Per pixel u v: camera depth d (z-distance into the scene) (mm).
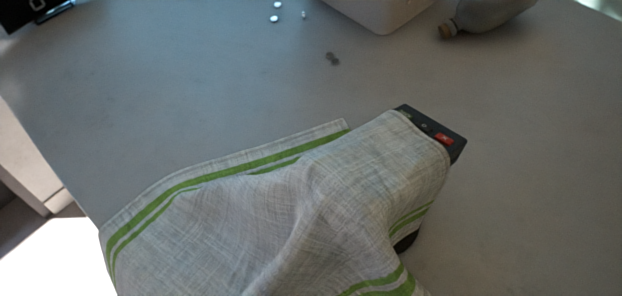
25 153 1179
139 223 508
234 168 546
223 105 615
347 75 635
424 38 671
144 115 613
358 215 315
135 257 481
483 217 485
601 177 503
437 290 440
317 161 341
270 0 758
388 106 593
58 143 592
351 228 324
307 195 342
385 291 345
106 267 525
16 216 1374
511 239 467
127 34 727
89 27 747
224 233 480
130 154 572
